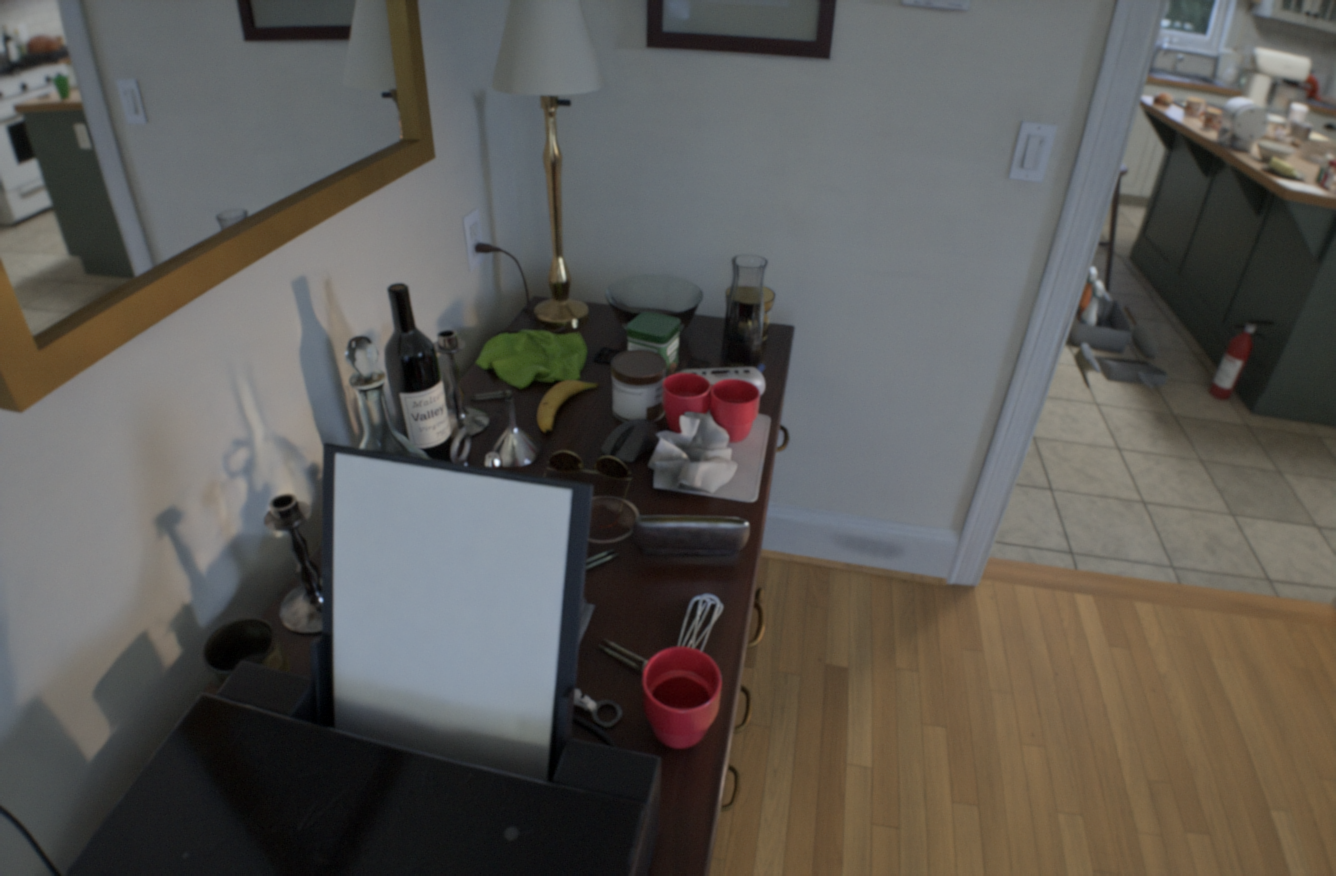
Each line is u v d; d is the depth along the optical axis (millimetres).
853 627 1928
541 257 1785
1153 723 1683
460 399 1233
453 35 1308
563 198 1692
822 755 1623
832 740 1655
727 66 1468
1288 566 2127
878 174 1524
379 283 1205
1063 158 1428
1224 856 1401
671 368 1379
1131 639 1899
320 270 1048
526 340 1483
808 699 1744
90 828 735
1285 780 1537
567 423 1279
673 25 1430
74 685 710
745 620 928
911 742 1652
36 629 661
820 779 1575
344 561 664
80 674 718
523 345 1476
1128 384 3020
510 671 653
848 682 1786
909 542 2013
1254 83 3467
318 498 1120
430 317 1390
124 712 781
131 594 781
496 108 1534
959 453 1848
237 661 829
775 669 1813
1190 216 3557
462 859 538
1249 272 2992
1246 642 1883
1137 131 4822
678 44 1436
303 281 1014
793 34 1396
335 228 1067
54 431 663
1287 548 2195
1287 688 1752
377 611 667
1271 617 1954
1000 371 1706
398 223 1234
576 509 622
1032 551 2179
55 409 661
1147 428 2747
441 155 1340
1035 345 1641
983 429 1797
